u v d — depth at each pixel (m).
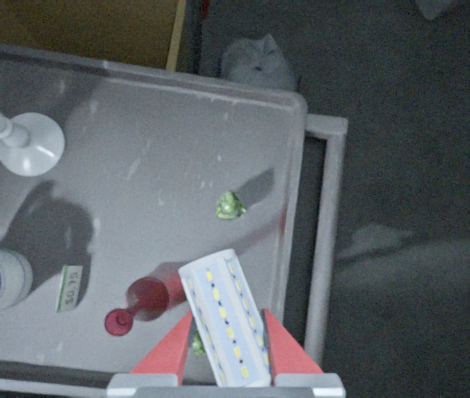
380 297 1.400
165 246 0.489
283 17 1.491
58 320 0.467
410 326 1.398
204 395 0.121
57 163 0.488
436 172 1.475
